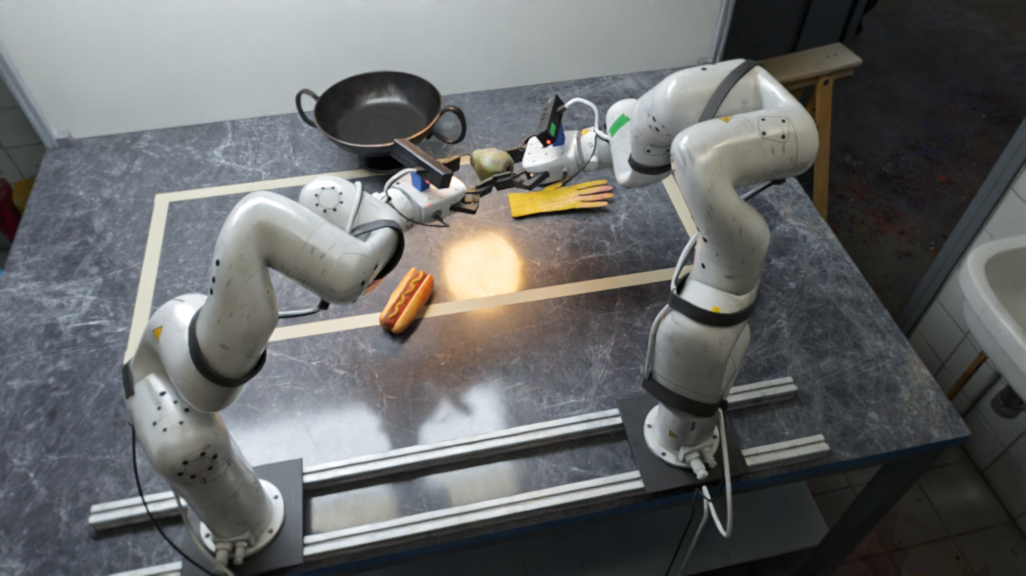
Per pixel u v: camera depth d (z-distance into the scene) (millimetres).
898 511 2083
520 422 1284
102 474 1215
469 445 1226
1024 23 3890
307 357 1374
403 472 1220
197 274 1512
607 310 1453
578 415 1293
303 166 1743
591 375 1350
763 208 1652
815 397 1320
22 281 1497
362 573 1728
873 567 1978
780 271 1525
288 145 1796
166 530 1152
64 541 1140
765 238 844
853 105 3390
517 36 1855
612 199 1670
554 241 1580
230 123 1854
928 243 2796
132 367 928
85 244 1568
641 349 1390
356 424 1280
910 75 3557
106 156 1765
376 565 1178
